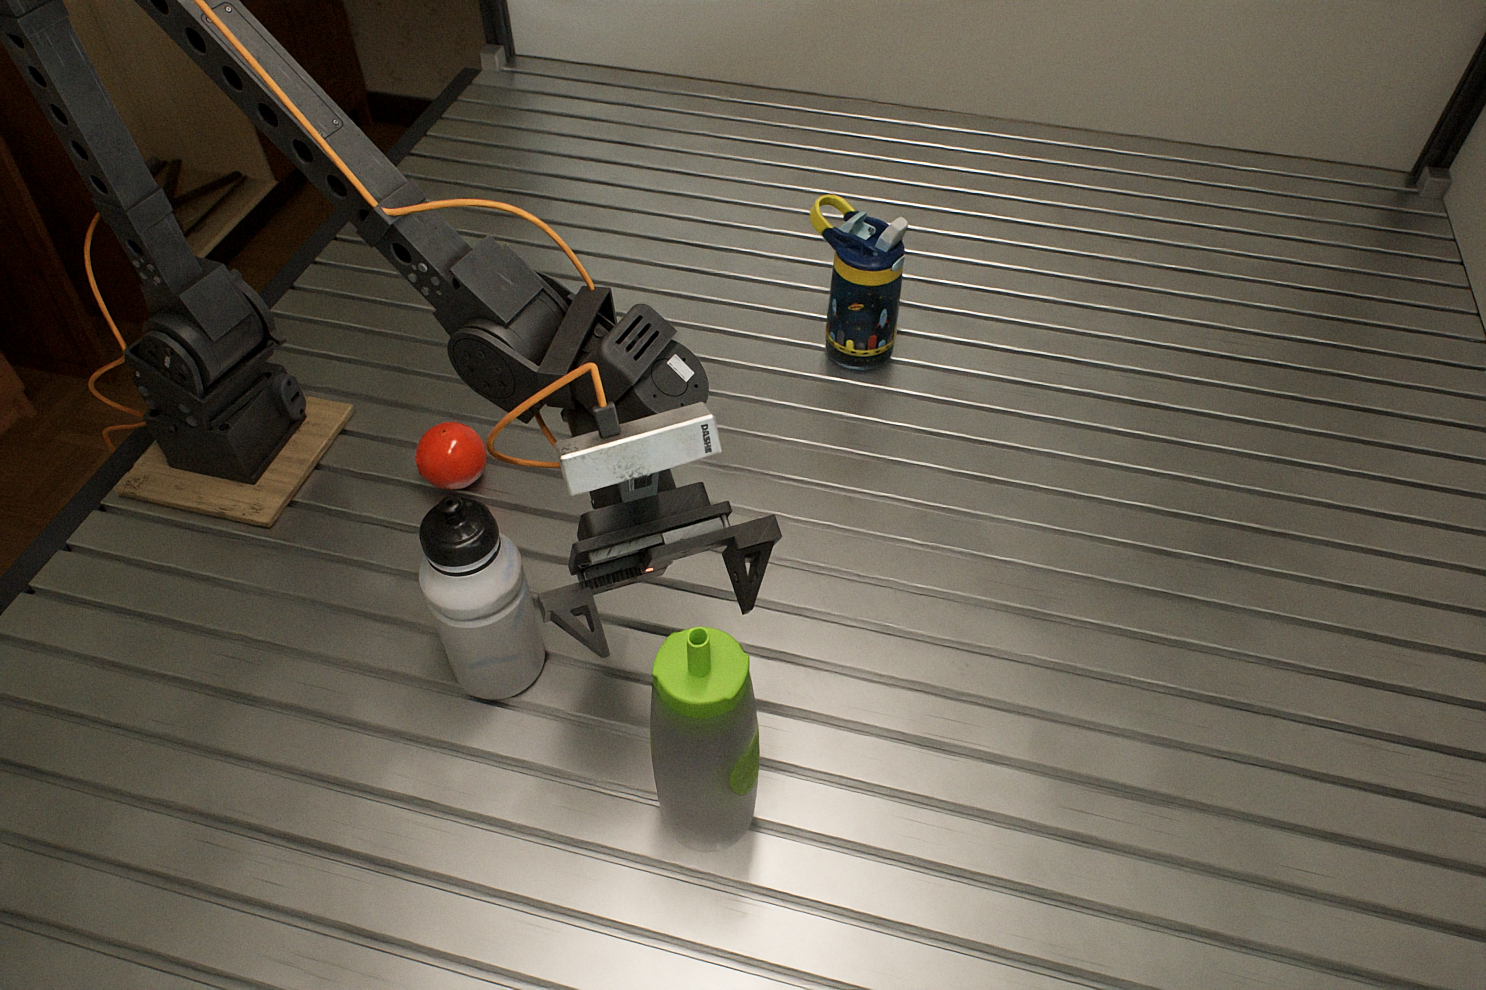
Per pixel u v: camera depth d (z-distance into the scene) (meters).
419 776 0.797
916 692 0.847
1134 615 0.898
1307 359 1.118
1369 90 1.302
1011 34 1.361
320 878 0.745
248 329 0.888
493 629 0.769
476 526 0.724
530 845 0.762
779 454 1.022
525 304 0.681
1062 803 0.785
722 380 1.092
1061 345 1.131
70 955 0.710
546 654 0.875
